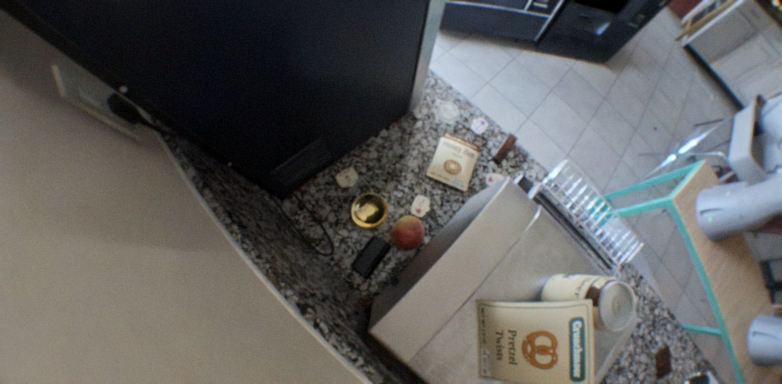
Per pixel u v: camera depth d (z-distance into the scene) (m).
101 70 0.159
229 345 0.163
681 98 2.004
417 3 0.363
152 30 0.169
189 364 0.119
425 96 0.779
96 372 0.072
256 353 0.181
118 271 0.122
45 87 0.149
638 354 0.632
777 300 1.575
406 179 0.721
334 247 0.675
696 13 2.069
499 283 0.358
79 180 0.136
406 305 0.347
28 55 0.146
